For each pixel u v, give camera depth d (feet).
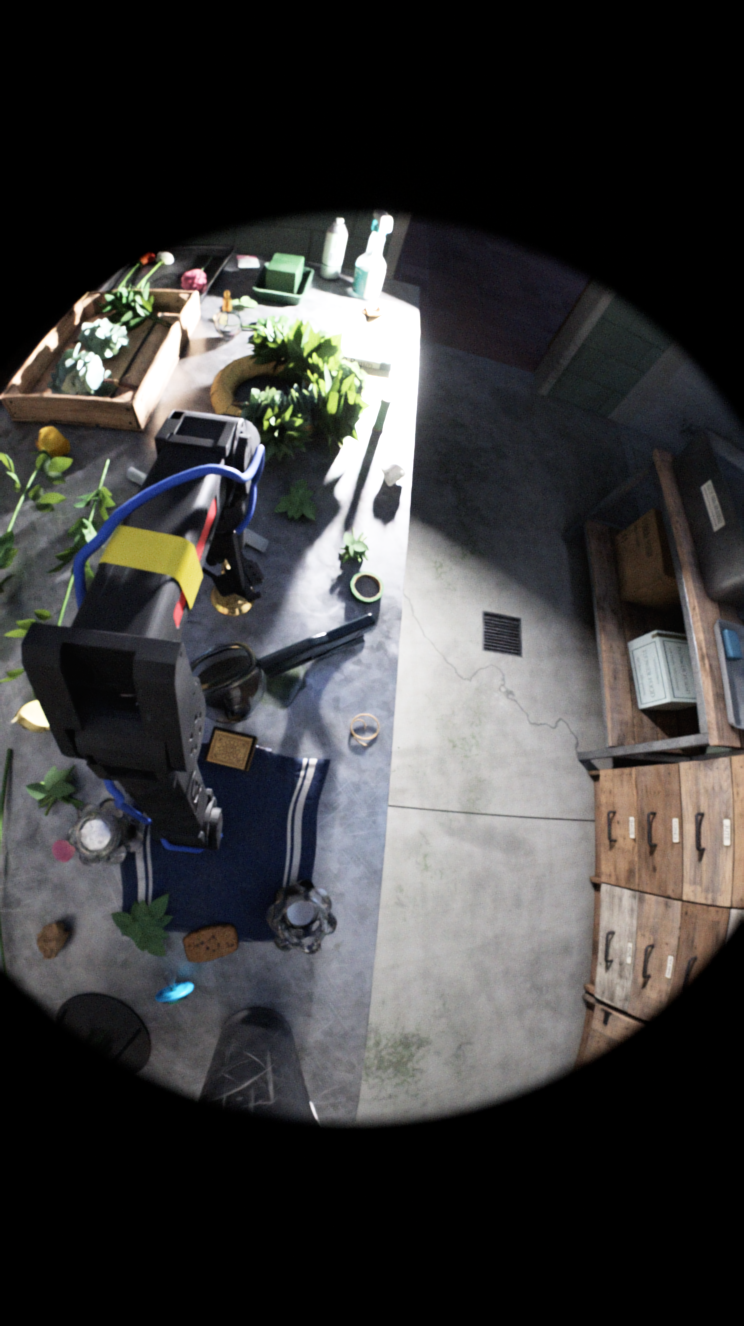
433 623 5.825
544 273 10.226
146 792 1.063
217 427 1.052
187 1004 1.666
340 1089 1.653
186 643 2.146
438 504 6.465
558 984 4.690
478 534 6.440
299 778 2.052
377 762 2.152
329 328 3.086
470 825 5.096
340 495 2.597
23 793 1.789
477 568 6.243
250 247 5.645
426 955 4.553
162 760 0.837
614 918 4.505
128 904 1.744
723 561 3.887
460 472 6.763
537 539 6.652
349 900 1.934
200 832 1.466
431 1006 4.385
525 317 8.867
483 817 5.155
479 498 6.669
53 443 2.174
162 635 0.759
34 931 1.622
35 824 1.762
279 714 2.130
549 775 5.487
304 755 2.094
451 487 6.624
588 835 5.342
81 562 0.807
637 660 5.342
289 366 2.512
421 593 5.930
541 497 6.964
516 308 8.938
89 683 0.809
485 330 8.291
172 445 0.996
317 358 2.424
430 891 4.778
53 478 2.188
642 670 5.245
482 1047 4.317
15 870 1.683
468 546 6.333
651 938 3.902
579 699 5.920
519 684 5.800
